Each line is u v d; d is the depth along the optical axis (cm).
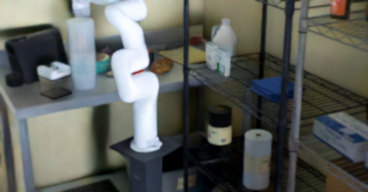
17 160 301.4
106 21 300.4
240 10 290.9
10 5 274.5
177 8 317.8
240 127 309.7
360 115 224.3
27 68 253.6
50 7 284.0
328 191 190.6
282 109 192.4
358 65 220.9
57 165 313.5
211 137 259.3
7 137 287.2
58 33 266.4
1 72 271.8
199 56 294.8
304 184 240.0
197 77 266.1
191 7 321.8
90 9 294.1
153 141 235.0
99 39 299.8
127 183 315.2
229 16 301.5
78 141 314.9
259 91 220.7
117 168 332.5
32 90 249.5
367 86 218.3
